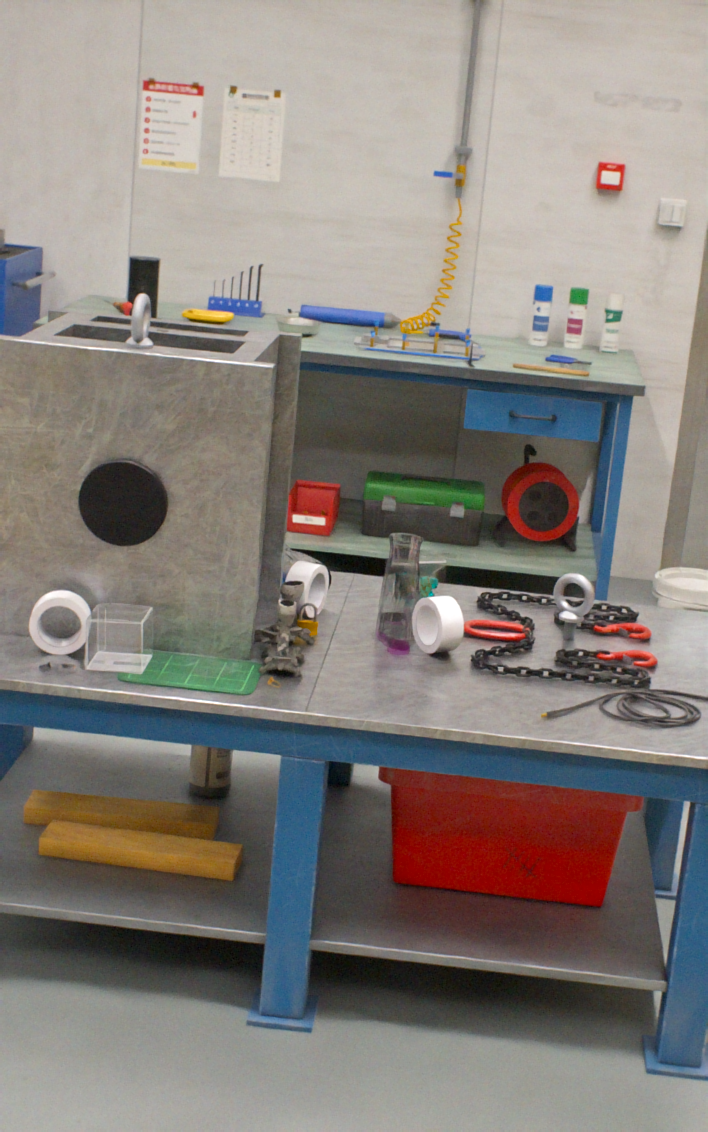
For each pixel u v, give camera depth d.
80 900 3.336
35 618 3.257
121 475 3.256
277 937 3.263
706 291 6.225
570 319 6.148
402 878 3.515
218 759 3.817
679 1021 3.245
